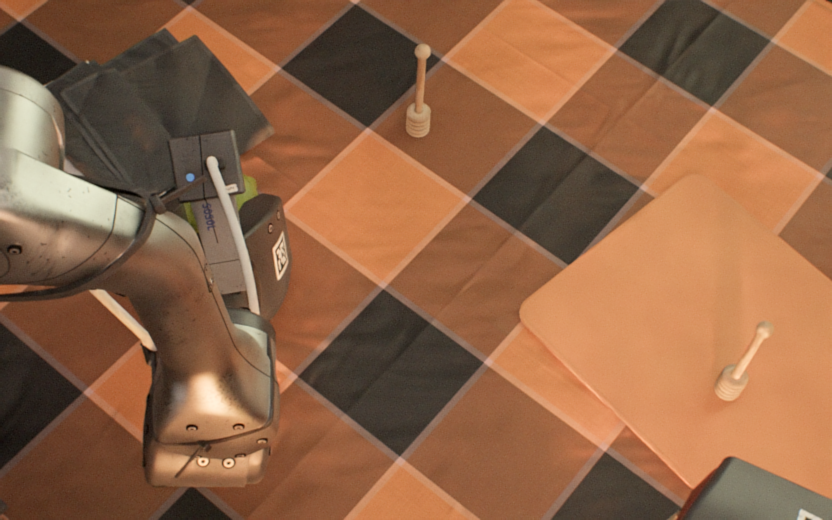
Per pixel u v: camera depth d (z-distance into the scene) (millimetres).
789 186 1020
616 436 899
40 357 918
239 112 1040
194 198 751
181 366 600
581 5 1117
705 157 1033
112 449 882
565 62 1082
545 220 995
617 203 1006
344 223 988
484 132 1039
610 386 917
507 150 1030
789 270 975
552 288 960
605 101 1061
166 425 632
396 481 876
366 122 1041
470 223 991
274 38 1086
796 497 524
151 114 1016
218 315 581
